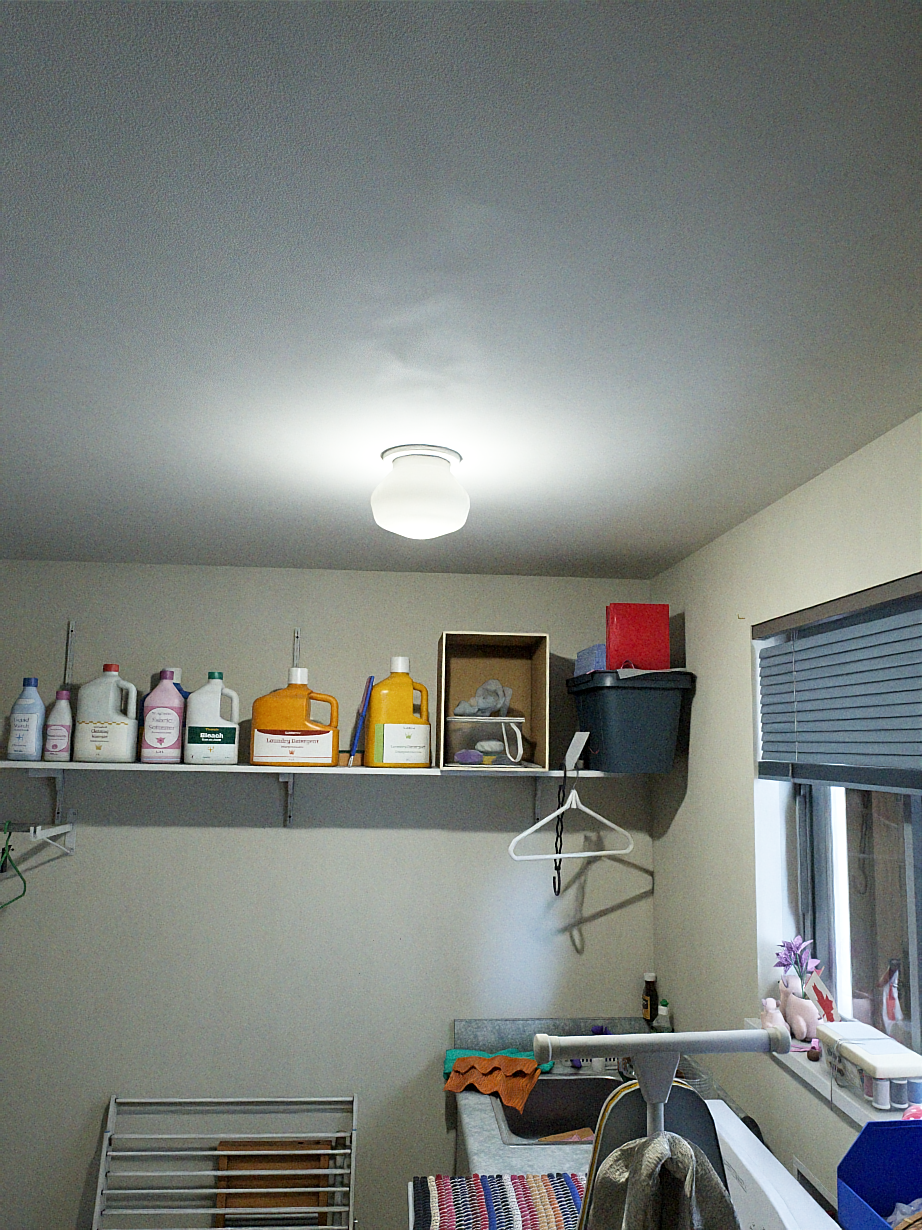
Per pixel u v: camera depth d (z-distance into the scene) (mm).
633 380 1326
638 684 2400
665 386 1346
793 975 1933
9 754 2467
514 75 717
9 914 2622
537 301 1092
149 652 2764
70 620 2757
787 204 883
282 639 2805
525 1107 2466
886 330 1147
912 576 1443
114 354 1262
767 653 2032
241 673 2779
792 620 1881
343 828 2741
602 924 2768
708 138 788
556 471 1780
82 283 1062
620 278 1034
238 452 1692
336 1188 2481
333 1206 2587
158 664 2761
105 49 693
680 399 1396
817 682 1788
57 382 1364
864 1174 1143
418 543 2452
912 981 1568
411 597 2859
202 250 987
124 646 2760
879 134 776
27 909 2628
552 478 1827
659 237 948
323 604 2832
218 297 1094
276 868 2707
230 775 2734
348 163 833
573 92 735
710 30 666
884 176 834
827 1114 1646
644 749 2419
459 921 2732
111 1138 2501
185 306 1118
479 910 2742
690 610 2522
